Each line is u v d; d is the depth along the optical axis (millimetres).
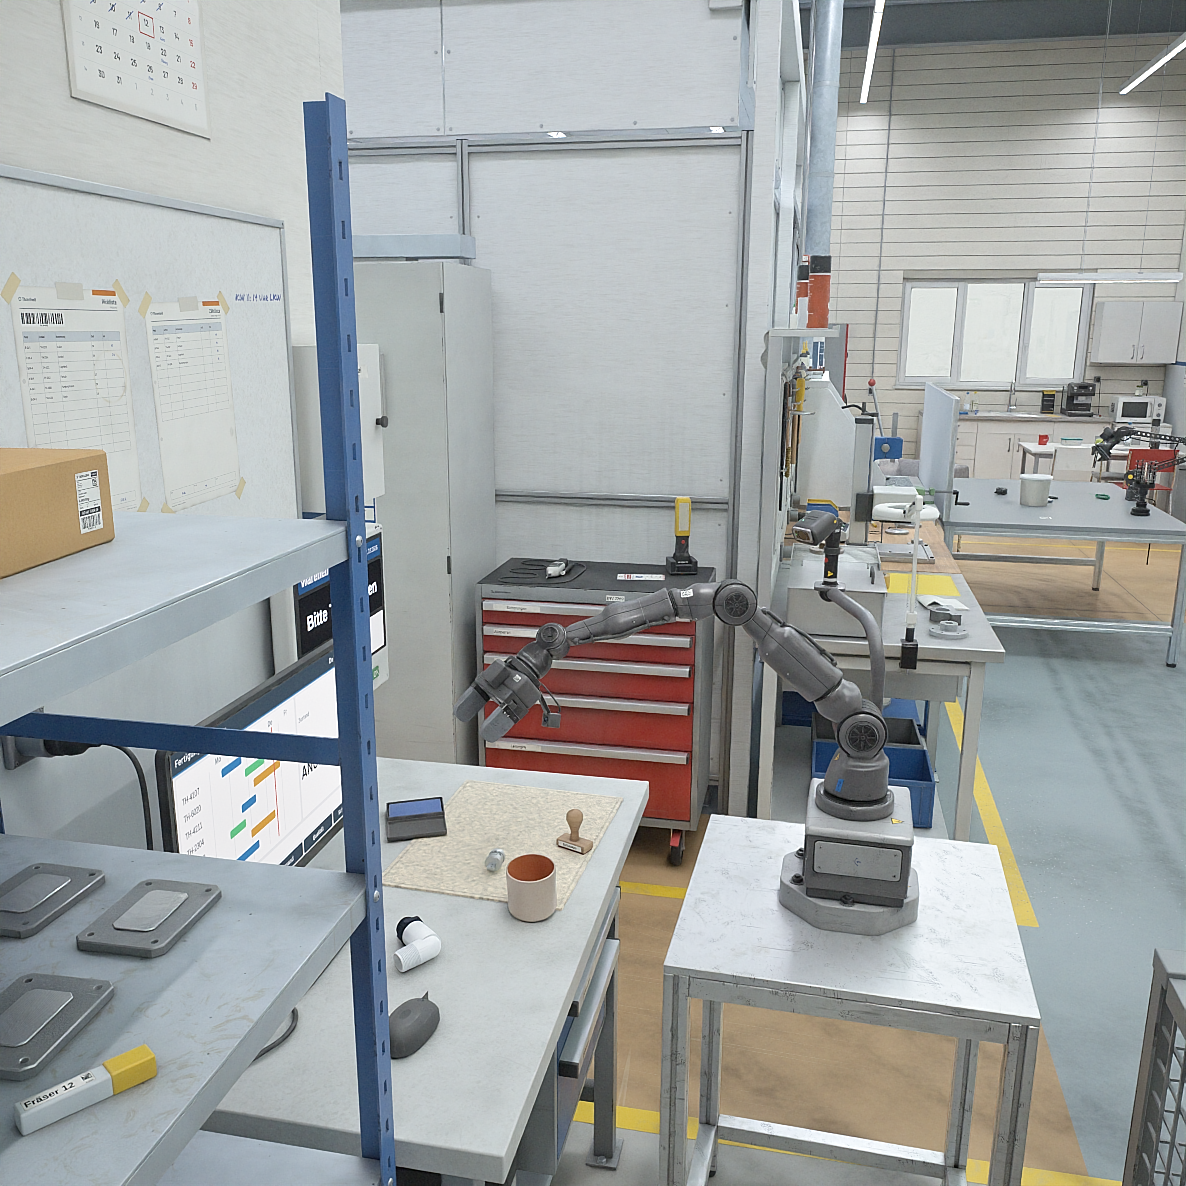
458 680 3671
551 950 1646
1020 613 7048
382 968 1161
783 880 1836
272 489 1858
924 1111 2558
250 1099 1326
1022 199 11489
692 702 3518
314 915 1063
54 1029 873
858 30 11024
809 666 1746
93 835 1457
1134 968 3135
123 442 1452
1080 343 11761
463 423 3576
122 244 1428
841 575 3549
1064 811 4154
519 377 3887
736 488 3804
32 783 1335
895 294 11970
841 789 1775
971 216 11629
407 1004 1454
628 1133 2484
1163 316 11180
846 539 4860
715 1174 2365
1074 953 3209
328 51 2003
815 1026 2867
